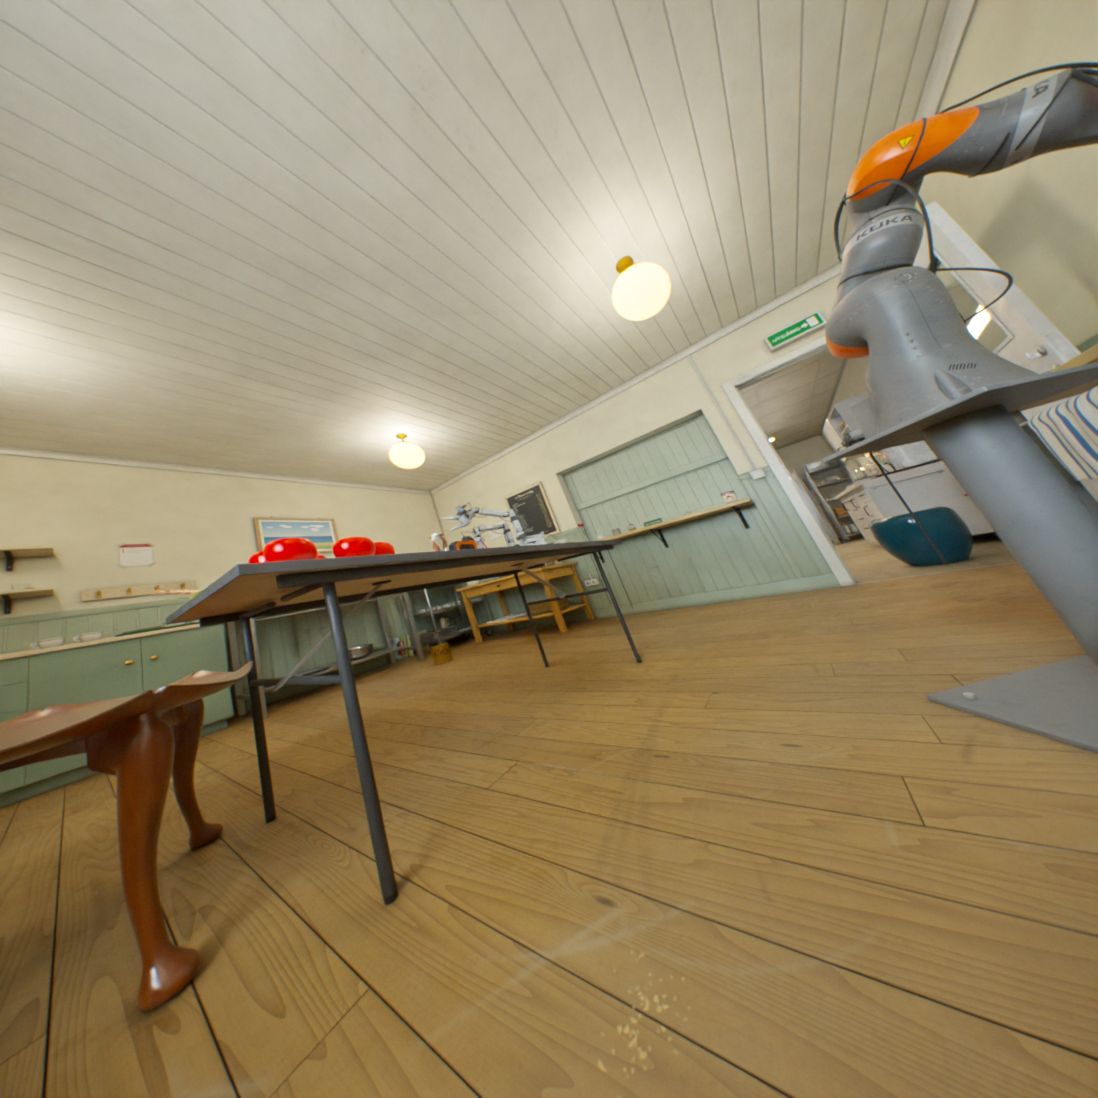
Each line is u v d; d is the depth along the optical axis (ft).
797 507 7.719
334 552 2.406
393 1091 1.074
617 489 10.772
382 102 3.538
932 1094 0.851
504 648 9.044
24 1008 1.650
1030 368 4.334
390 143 3.857
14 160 3.378
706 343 8.833
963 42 3.982
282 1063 1.208
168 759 1.846
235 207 4.111
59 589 6.914
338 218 4.452
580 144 4.248
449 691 5.856
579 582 10.886
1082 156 3.571
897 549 7.624
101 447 7.782
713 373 8.772
